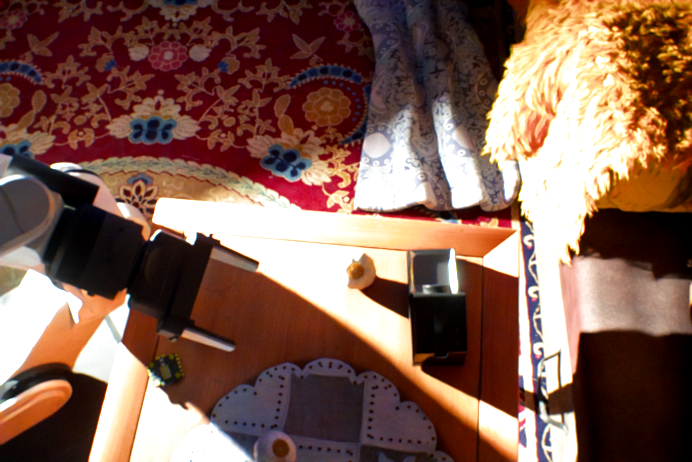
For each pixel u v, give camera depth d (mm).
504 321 1078
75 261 733
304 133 1879
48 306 1158
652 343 1191
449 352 999
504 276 1114
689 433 1113
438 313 1084
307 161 1836
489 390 1028
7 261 783
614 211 1313
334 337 1073
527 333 1600
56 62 2022
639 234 1293
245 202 1781
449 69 1936
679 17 1169
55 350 1228
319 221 1169
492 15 2068
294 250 1145
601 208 1317
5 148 1880
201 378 1047
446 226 1159
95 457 994
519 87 1344
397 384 1036
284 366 1053
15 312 1215
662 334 1197
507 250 1136
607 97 1108
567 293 1310
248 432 1004
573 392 1250
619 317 1212
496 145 1443
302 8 2098
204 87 1962
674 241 1278
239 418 1015
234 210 1183
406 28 2010
